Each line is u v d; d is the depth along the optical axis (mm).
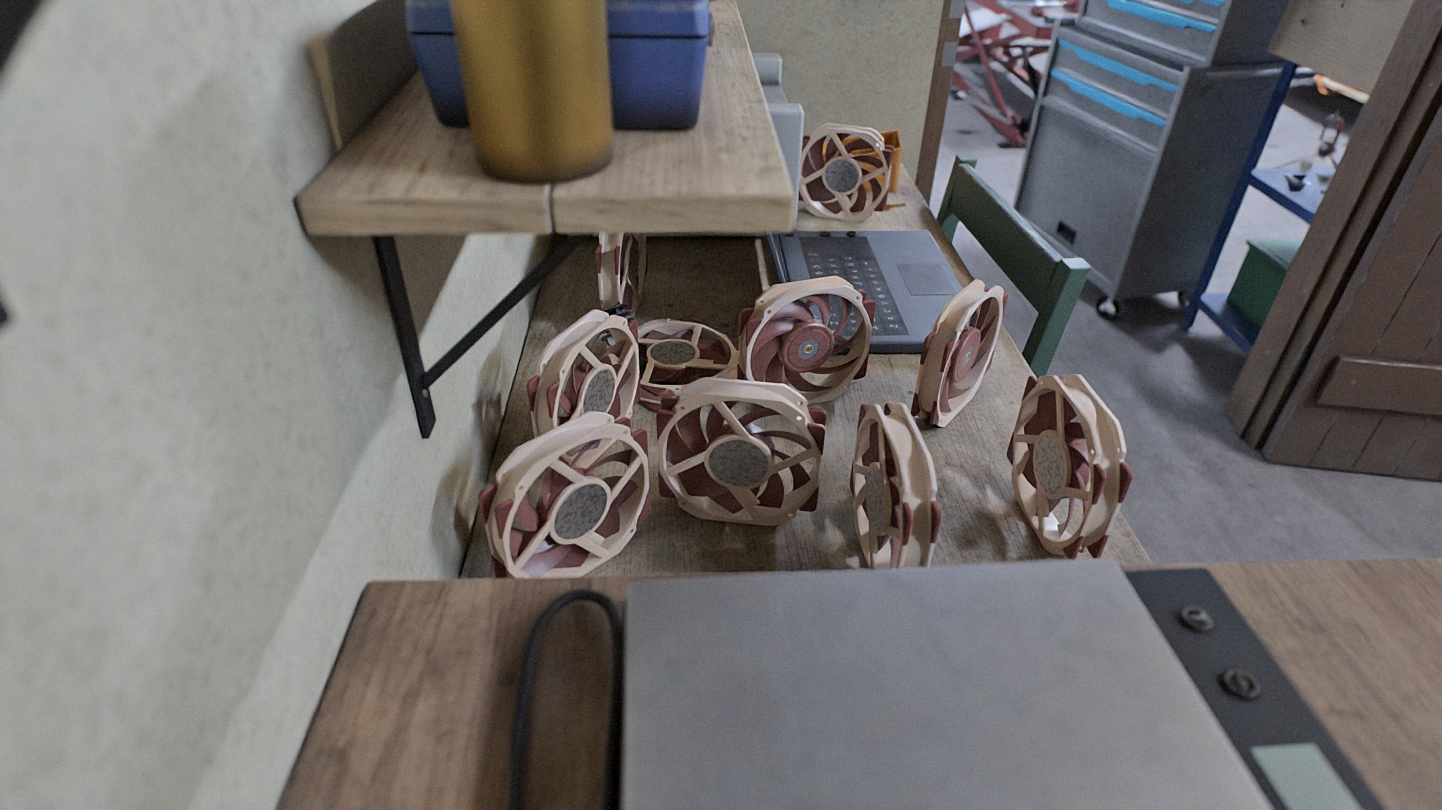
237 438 358
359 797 389
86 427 268
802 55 1469
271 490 387
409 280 587
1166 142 2236
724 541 736
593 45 402
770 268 1171
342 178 428
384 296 538
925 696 382
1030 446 768
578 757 407
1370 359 1812
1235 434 2113
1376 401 1855
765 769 352
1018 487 780
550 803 388
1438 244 1657
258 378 377
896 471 619
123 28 288
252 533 370
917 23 1445
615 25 455
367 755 406
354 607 482
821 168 1284
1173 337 2501
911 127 1552
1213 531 1828
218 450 344
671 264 1177
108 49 281
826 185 1286
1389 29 1720
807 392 915
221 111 349
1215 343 2477
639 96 481
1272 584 505
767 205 422
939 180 3528
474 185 423
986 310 866
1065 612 423
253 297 373
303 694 417
